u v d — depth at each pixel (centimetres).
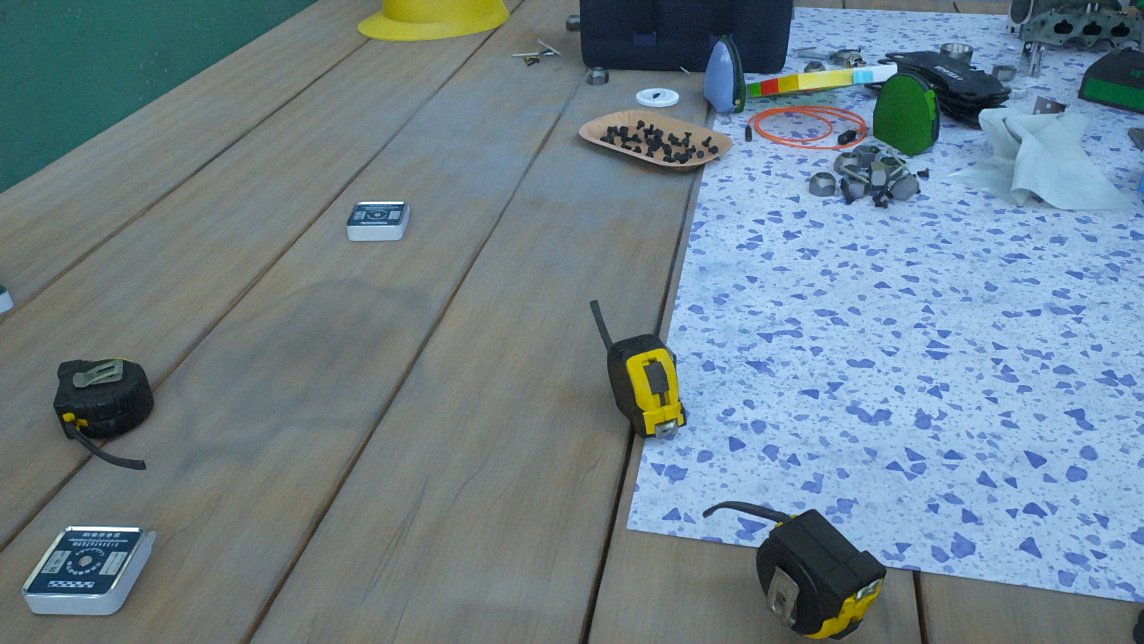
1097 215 104.9
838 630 55.2
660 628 59.0
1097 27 151.7
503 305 91.4
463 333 87.4
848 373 80.9
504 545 65.1
